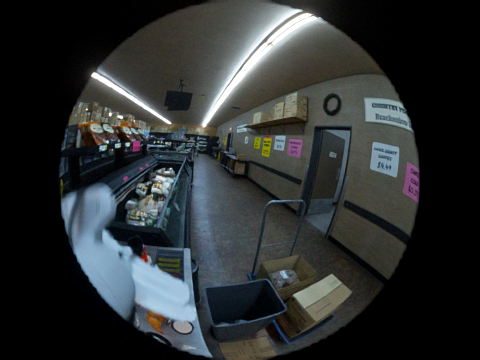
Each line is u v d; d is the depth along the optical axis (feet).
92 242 0.187
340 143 10.377
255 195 14.552
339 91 6.619
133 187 5.575
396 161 3.567
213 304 2.372
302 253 6.324
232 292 2.410
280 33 3.932
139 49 4.406
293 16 2.288
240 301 2.569
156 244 2.275
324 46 3.862
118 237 2.002
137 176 5.450
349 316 1.784
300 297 2.155
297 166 11.217
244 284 2.436
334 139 10.045
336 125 7.377
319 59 5.306
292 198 11.593
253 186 17.778
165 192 5.856
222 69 9.195
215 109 22.930
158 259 1.670
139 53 4.922
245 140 23.164
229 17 3.152
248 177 21.084
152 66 7.489
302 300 2.062
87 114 8.928
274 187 14.399
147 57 5.877
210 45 5.815
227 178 20.010
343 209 6.831
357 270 4.415
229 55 7.033
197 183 15.804
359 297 2.620
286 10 1.899
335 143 10.176
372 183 5.101
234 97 16.434
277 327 2.126
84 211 0.198
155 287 0.328
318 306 1.799
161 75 9.573
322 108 8.366
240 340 1.998
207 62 8.049
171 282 0.455
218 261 5.419
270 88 11.979
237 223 8.803
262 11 2.445
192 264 2.852
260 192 15.753
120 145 3.124
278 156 13.973
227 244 6.657
